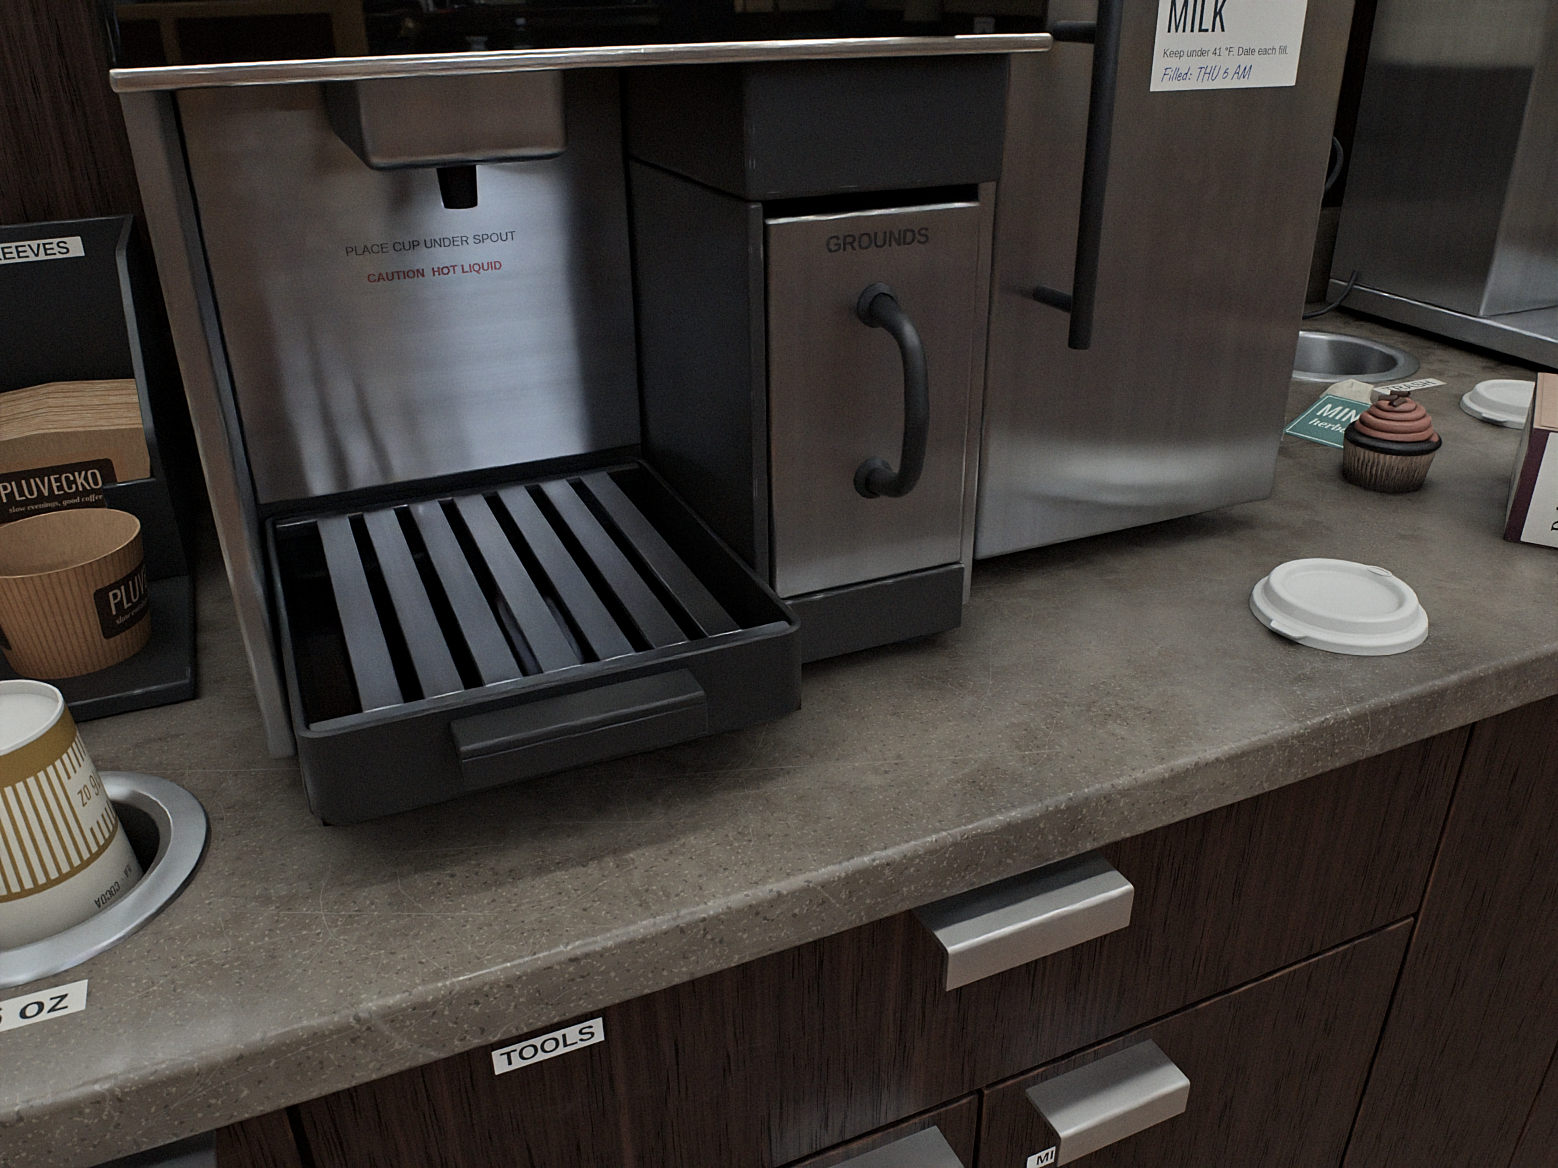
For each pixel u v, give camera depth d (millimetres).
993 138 546
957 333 583
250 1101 428
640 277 669
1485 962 819
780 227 525
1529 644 658
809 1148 599
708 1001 528
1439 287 1175
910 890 522
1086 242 600
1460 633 670
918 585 634
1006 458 688
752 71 490
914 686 628
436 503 662
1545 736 728
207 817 531
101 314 853
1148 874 620
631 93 624
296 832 525
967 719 599
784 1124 584
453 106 474
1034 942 549
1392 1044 811
